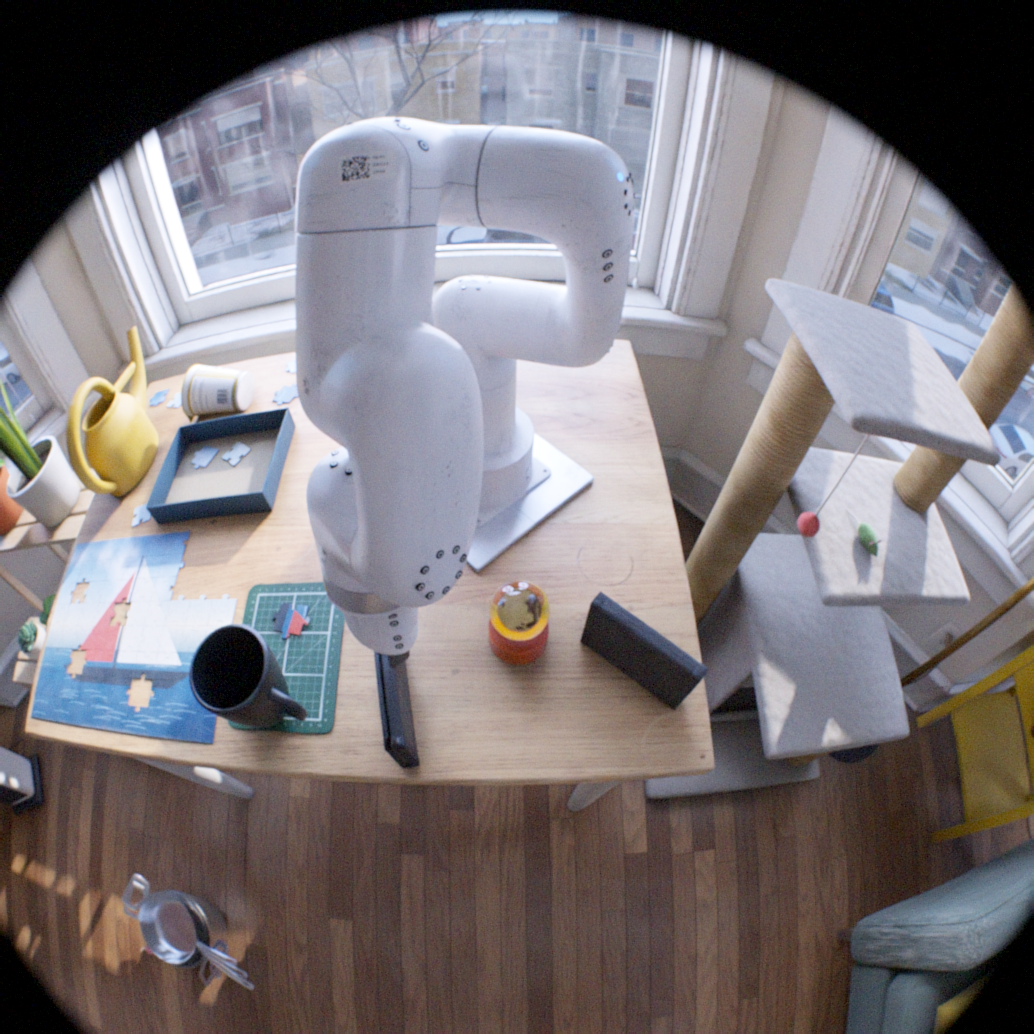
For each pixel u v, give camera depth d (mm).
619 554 648
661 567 641
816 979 985
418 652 591
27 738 1211
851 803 1198
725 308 1024
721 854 1161
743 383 1148
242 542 653
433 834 1188
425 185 204
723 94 528
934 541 729
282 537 656
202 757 529
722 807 1213
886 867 1107
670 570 640
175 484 700
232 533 660
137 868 1086
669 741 549
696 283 954
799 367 551
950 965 542
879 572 696
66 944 930
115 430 620
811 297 510
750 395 1158
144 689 560
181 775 893
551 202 247
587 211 250
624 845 1179
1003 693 1138
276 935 1052
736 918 1085
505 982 1030
